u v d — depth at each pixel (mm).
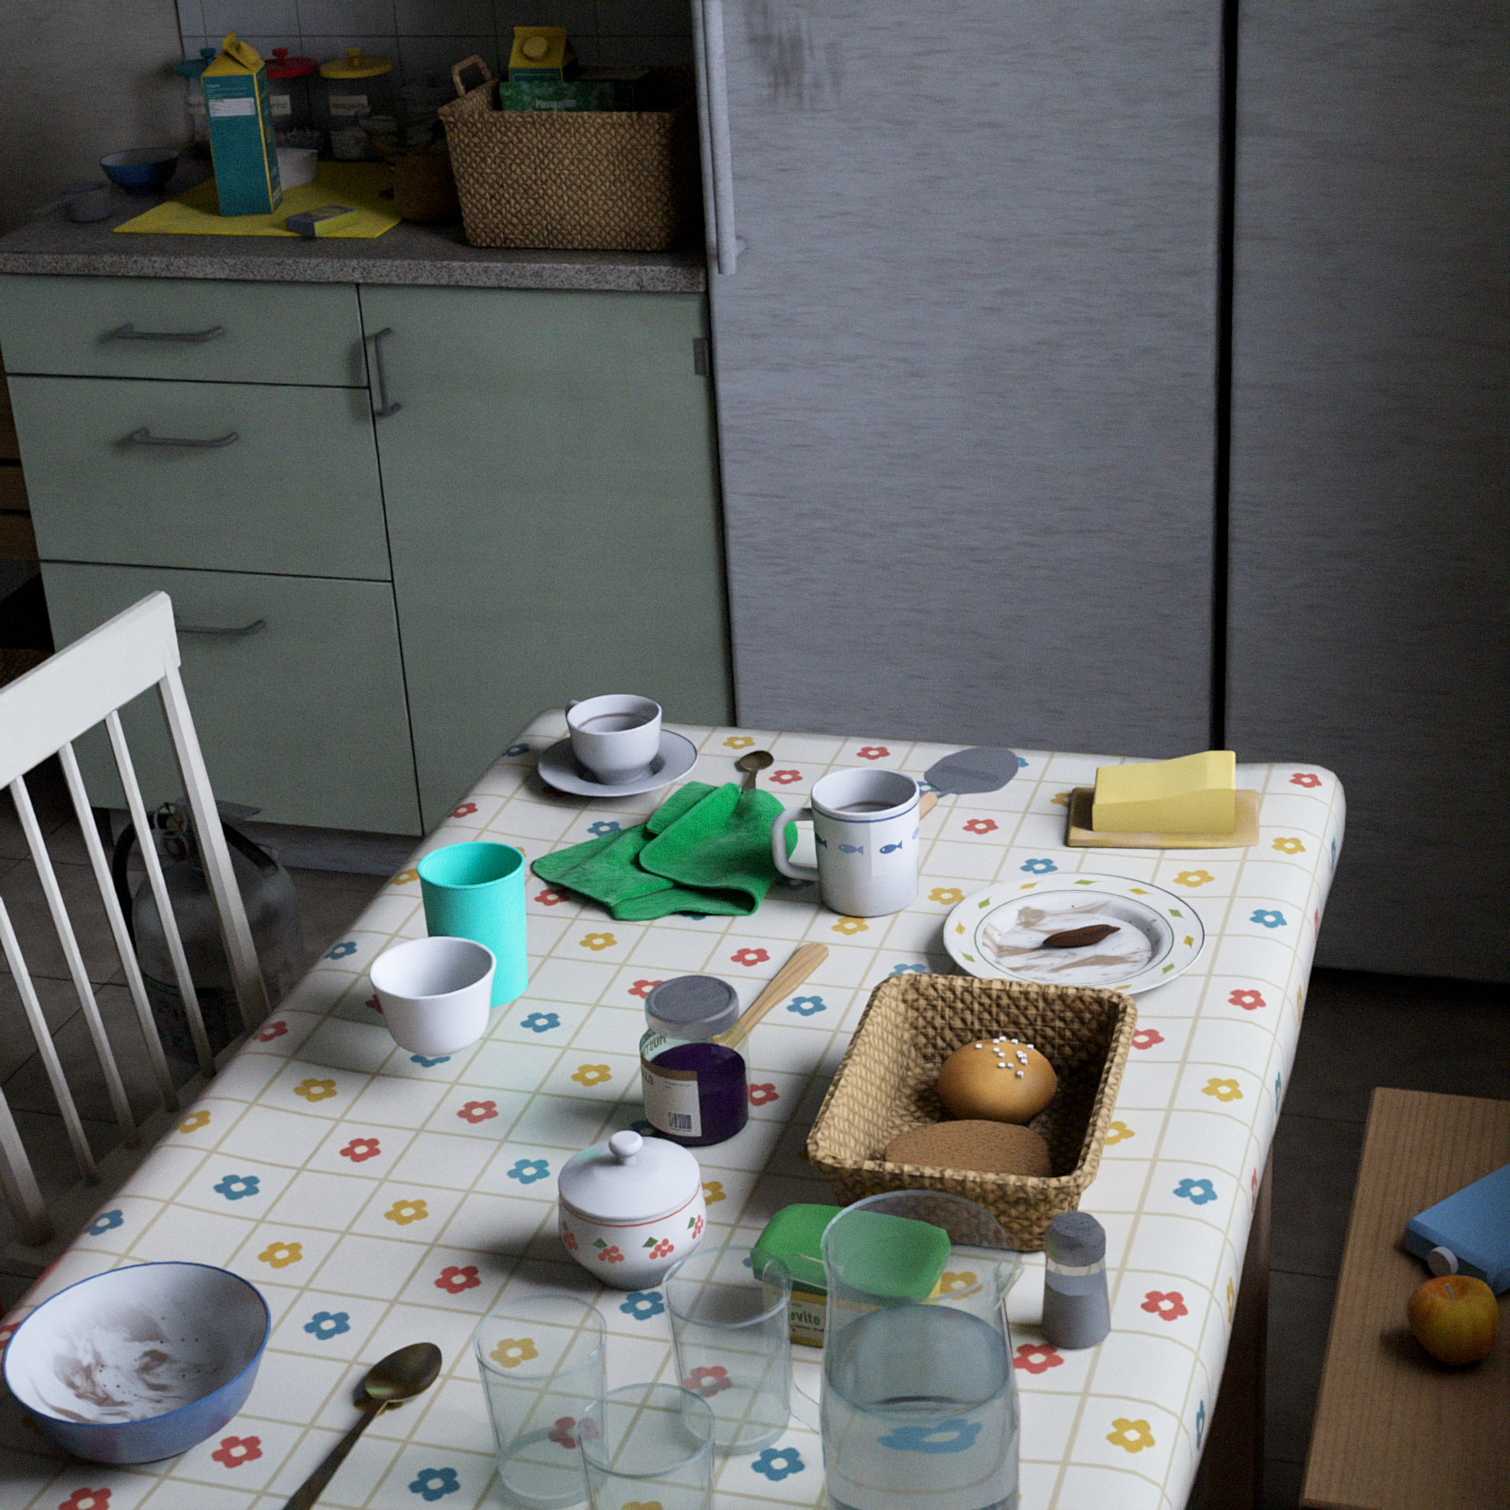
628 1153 1628
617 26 3729
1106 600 3210
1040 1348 1574
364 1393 1573
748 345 3206
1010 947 1995
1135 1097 1807
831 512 3266
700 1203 1644
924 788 2254
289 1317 1644
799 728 3404
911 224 3086
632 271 3210
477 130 3248
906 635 3306
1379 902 3271
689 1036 1751
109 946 3652
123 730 3739
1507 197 2882
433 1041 1835
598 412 3323
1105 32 2932
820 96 3054
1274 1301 2809
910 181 3065
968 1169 1699
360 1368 1595
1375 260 2950
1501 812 3177
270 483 3503
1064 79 2966
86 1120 3258
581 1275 1666
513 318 3303
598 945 2042
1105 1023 1811
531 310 3292
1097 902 2036
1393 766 3192
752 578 3335
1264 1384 2456
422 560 3485
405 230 3429
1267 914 2015
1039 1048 1829
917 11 2982
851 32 3013
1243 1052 1845
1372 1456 1916
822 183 3096
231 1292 1582
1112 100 2961
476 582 3475
